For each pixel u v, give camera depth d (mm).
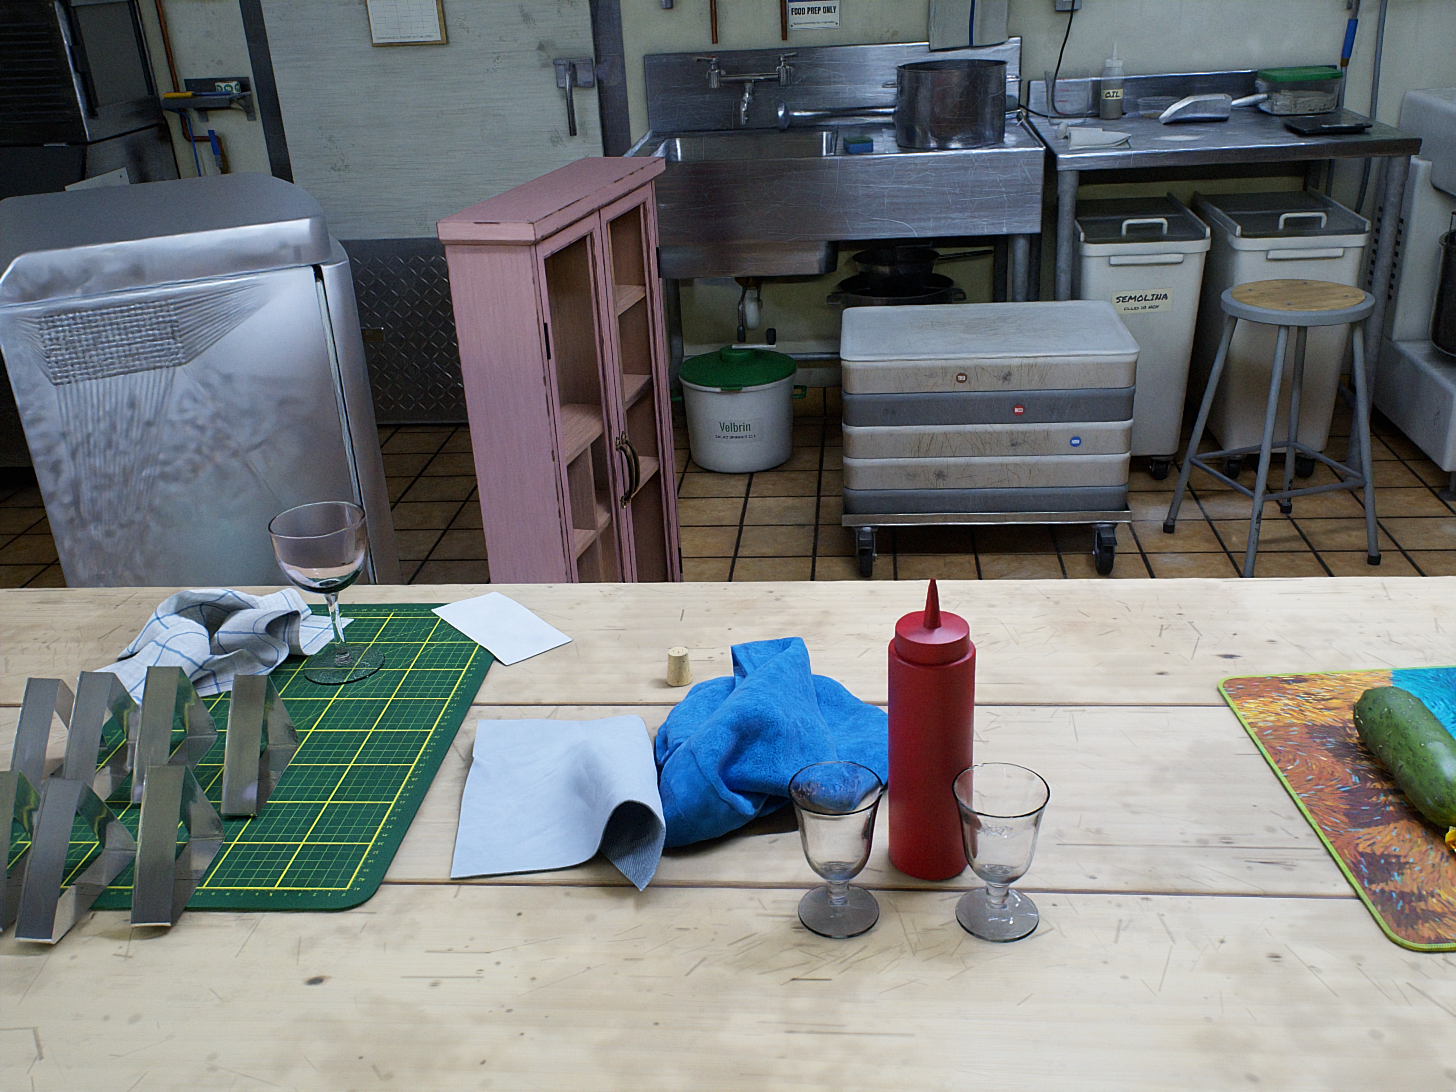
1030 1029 789
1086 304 3461
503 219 2196
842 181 3477
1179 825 956
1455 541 3353
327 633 1279
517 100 4075
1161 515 3582
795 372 3990
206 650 1211
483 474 2393
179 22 4114
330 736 1114
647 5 3981
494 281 2239
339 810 1018
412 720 1130
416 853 970
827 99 4015
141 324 2588
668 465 2934
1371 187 4019
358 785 1047
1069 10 3894
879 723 1061
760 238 3553
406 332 4394
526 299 2236
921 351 3160
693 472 4045
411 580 3453
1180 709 1093
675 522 3006
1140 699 1110
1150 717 1085
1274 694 1102
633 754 1001
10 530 3885
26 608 1373
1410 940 838
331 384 2792
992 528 3560
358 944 885
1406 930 846
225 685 1198
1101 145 3411
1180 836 945
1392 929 847
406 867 956
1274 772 1009
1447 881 886
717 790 946
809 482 3919
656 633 1256
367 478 2895
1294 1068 755
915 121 3528
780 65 3925
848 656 1199
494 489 2400
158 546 2739
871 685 1151
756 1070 771
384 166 4187
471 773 1037
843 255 4224
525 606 1321
